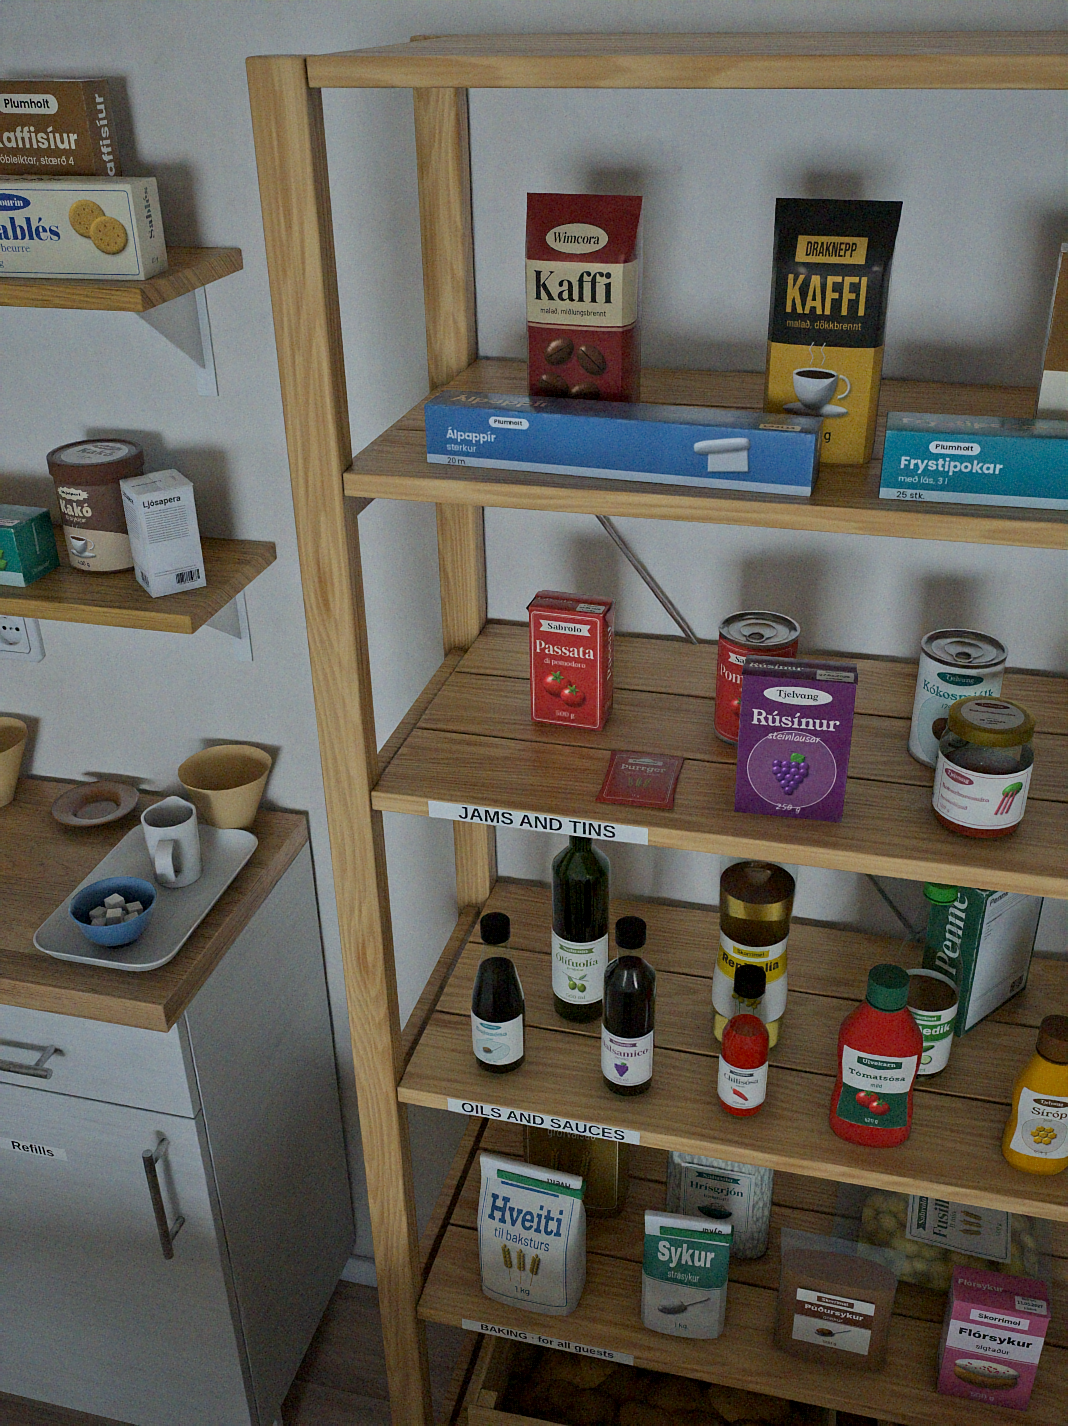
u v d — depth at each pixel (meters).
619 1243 1.633
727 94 1.238
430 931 1.803
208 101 1.359
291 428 1.069
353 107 1.326
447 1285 1.584
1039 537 0.966
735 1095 1.330
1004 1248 1.555
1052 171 1.201
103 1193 1.632
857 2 1.178
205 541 1.584
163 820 1.612
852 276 1.015
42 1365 1.849
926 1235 1.570
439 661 1.601
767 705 1.128
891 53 0.858
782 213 1.033
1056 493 0.977
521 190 1.323
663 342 1.358
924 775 1.234
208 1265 1.647
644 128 1.269
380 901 1.286
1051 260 1.235
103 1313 1.753
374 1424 1.965
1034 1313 1.367
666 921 1.634
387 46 1.053
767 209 1.275
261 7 1.304
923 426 0.990
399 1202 1.473
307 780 1.735
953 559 1.389
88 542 1.481
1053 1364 1.483
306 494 1.093
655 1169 1.733
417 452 1.124
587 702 1.301
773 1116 1.353
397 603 1.578
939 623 1.424
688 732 1.311
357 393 1.467
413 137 1.325
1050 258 1.235
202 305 1.459
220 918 1.554
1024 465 0.973
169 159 1.397
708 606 1.481
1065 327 1.002
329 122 1.339
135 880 1.530
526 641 1.495
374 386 1.458
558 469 1.066
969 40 0.999
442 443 1.087
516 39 1.134
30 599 1.442
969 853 1.124
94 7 1.343
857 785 1.221
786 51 0.898
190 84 1.355
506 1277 1.539
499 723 1.332
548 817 1.188
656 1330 1.525
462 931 1.657
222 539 1.589
